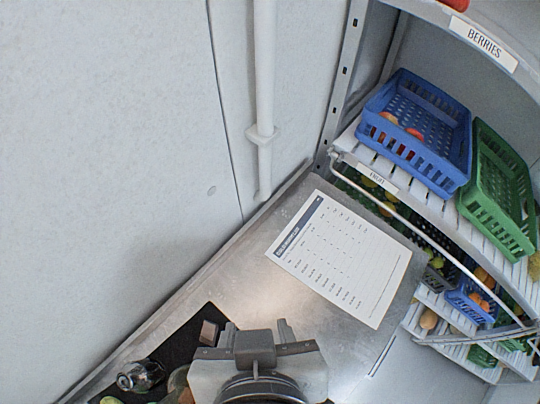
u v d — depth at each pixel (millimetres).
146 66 134
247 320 386
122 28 99
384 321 373
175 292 406
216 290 418
